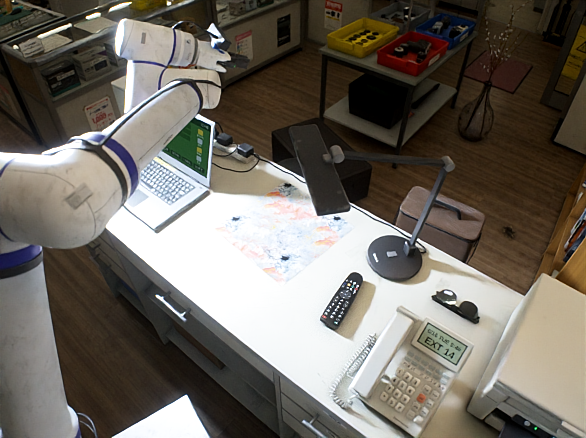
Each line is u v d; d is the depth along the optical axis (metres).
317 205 0.796
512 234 2.487
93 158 0.568
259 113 3.488
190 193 1.403
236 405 1.788
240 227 1.312
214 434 1.695
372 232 1.299
